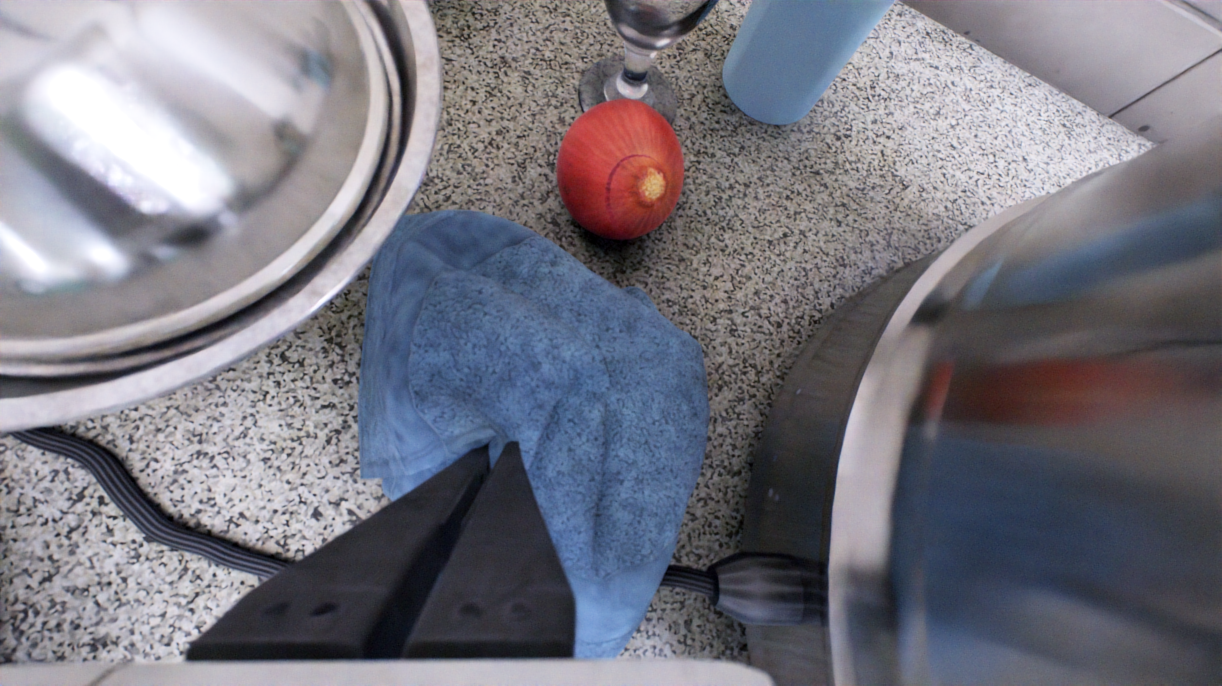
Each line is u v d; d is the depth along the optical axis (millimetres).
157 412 216
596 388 183
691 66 313
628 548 172
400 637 87
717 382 263
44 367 117
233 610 77
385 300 200
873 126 326
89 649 192
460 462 148
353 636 73
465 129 275
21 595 192
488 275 215
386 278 206
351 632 73
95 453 202
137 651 194
